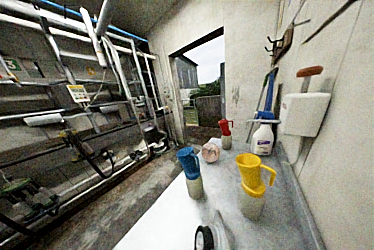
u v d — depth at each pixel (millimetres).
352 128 145
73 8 1129
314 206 206
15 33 1223
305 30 324
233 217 264
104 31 957
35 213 704
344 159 153
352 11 158
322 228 177
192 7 1179
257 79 1075
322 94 195
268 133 445
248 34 976
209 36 1256
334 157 172
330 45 205
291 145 366
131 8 1256
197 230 228
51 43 825
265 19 865
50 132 1545
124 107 2496
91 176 1118
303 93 234
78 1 1063
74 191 1046
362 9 142
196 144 2324
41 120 1341
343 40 173
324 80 217
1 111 1196
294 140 345
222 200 313
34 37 1343
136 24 1543
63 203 981
